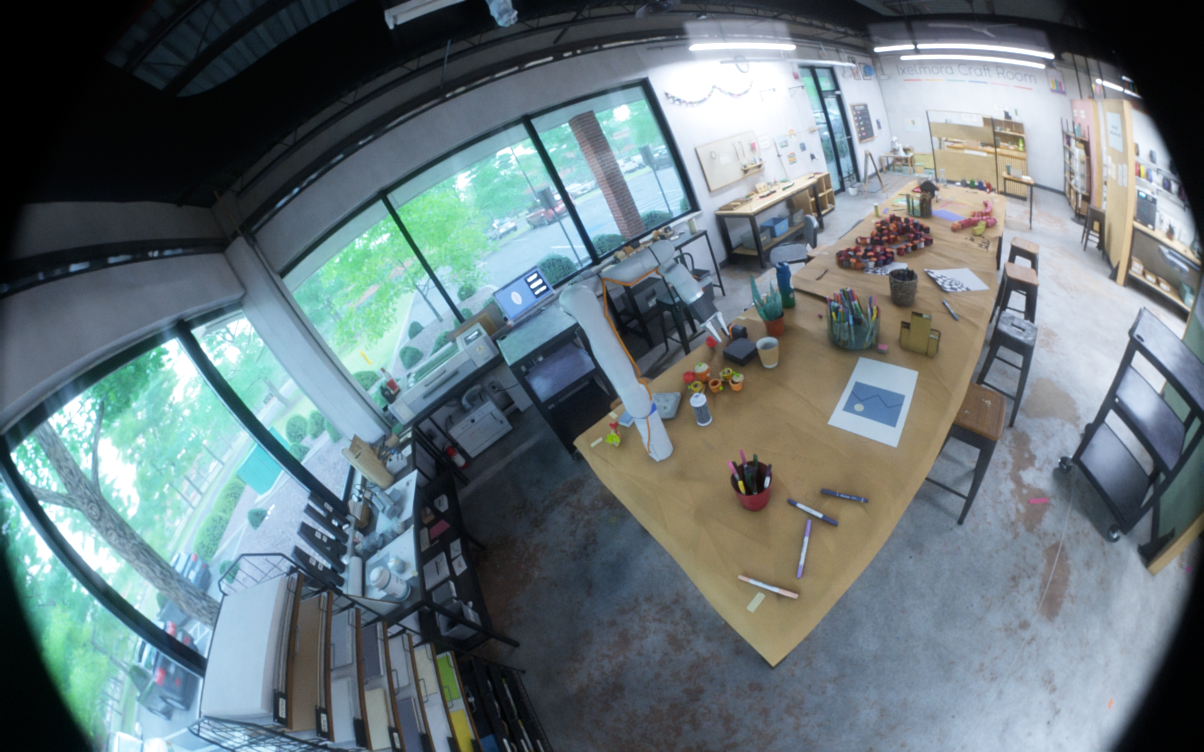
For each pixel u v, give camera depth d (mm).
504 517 2756
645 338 3694
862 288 1571
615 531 2241
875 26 1693
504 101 2517
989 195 1664
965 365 929
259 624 557
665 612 1690
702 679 1329
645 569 1944
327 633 747
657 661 1491
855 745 744
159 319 814
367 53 759
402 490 2091
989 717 411
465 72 2254
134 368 1507
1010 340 1101
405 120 2197
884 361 1174
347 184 2213
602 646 1665
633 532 2179
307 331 2434
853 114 4571
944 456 1467
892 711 767
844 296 1343
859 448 985
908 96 4182
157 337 840
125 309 537
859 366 1223
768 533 946
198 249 1269
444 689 1101
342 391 2675
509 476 3130
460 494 3233
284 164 1828
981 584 888
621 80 2859
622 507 2368
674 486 1236
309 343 2380
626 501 1297
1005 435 1248
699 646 1470
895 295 1324
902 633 1008
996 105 2224
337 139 2008
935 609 980
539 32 1924
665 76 3012
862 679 965
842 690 979
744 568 901
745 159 3963
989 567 908
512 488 2989
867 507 836
